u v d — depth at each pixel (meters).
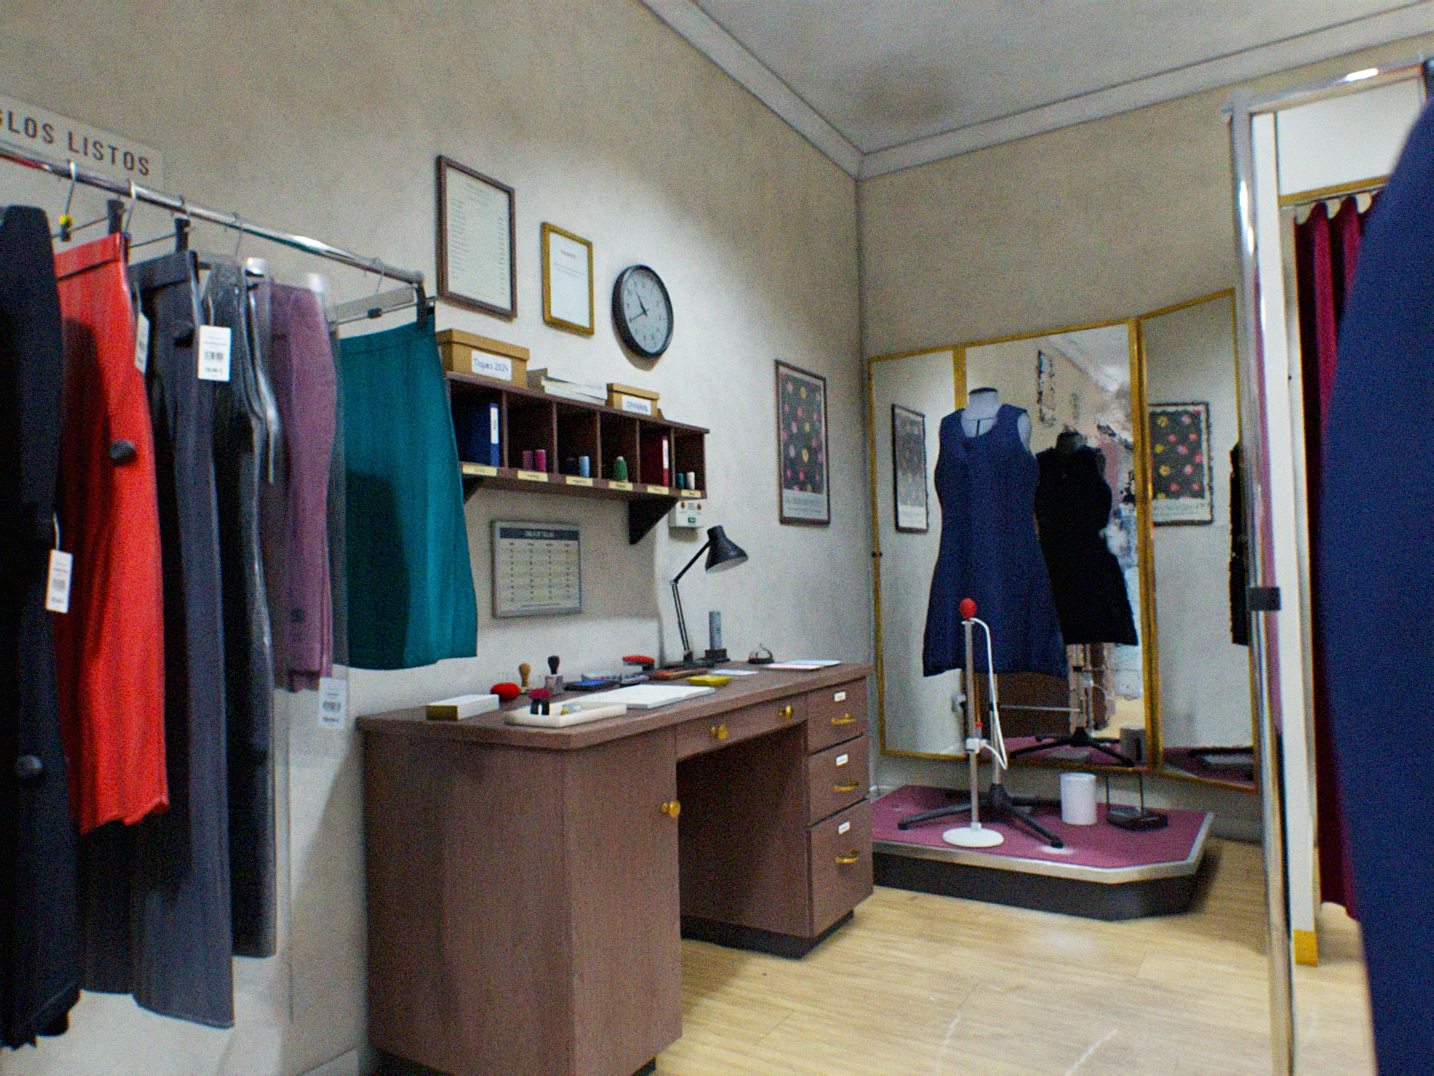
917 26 3.388
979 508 3.265
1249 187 1.189
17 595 1.150
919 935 2.742
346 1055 1.988
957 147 4.224
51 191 1.591
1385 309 0.341
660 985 1.961
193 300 1.293
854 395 4.374
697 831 2.748
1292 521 2.495
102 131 1.656
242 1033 1.808
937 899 3.040
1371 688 0.338
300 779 1.932
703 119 3.357
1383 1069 0.338
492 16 2.490
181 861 1.260
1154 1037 2.110
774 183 3.793
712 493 3.304
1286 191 2.520
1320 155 2.481
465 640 1.661
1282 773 1.164
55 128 1.593
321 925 1.959
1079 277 3.965
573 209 2.735
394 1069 2.014
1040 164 4.055
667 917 1.992
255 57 1.915
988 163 4.172
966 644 3.169
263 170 1.919
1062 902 2.880
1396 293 0.338
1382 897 0.335
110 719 1.224
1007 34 3.454
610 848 1.843
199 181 1.807
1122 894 2.822
